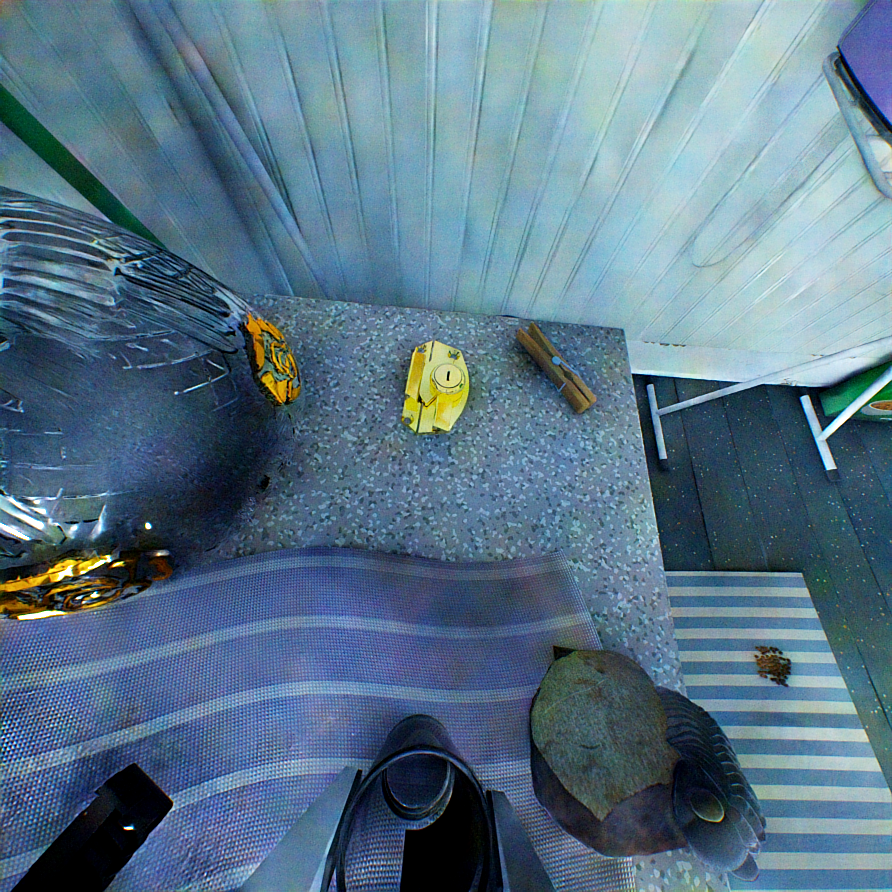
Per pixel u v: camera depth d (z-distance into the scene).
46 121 0.465
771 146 0.719
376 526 0.205
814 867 0.925
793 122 0.687
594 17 0.568
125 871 0.150
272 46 0.606
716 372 1.389
